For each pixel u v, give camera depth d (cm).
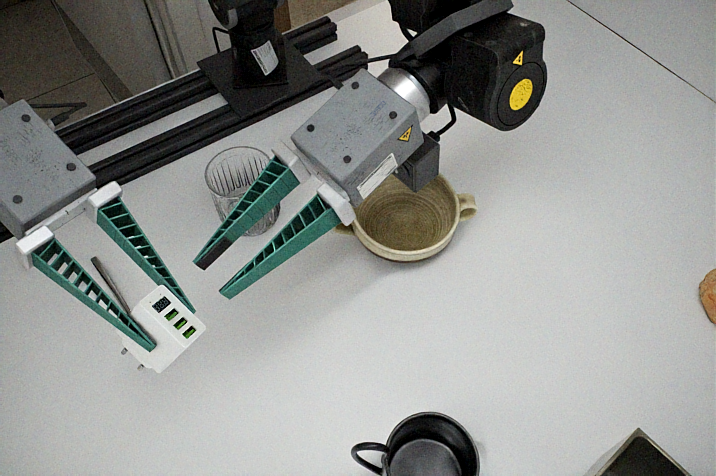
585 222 75.9
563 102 88.0
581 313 68.7
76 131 82.1
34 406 63.1
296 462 59.7
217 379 64.6
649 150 82.6
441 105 48.5
